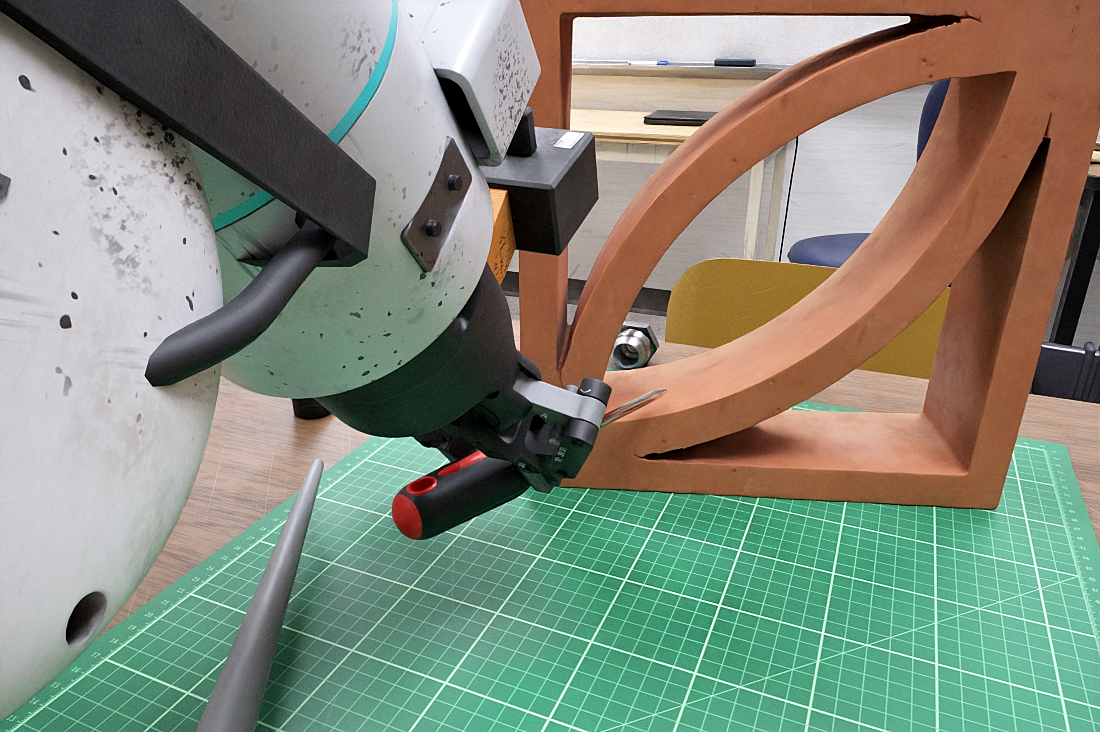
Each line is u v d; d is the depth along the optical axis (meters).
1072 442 0.566
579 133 0.324
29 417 0.086
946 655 0.370
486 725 0.332
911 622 0.390
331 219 0.141
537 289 0.452
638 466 0.492
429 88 0.184
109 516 0.098
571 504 0.485
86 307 0.094
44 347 0.088
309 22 0.140
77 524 0.093
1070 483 0.510
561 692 0.348
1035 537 0.456
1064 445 0.557
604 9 0.392
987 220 0.415
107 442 0.097
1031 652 0.372
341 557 0.436
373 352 0.202
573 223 0.322
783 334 0.500
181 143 0.113
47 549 0.089
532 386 0.292
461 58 0.196
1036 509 0.483
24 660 0.088
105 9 0.094
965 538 0.455
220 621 0.389
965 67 0.387
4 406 0.084
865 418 0.541
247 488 0.505
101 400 0.096
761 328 0.528
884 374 0.676
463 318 0.245
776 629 0.385
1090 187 1.607
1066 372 1.322
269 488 0.505
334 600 0.403
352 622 0.389
